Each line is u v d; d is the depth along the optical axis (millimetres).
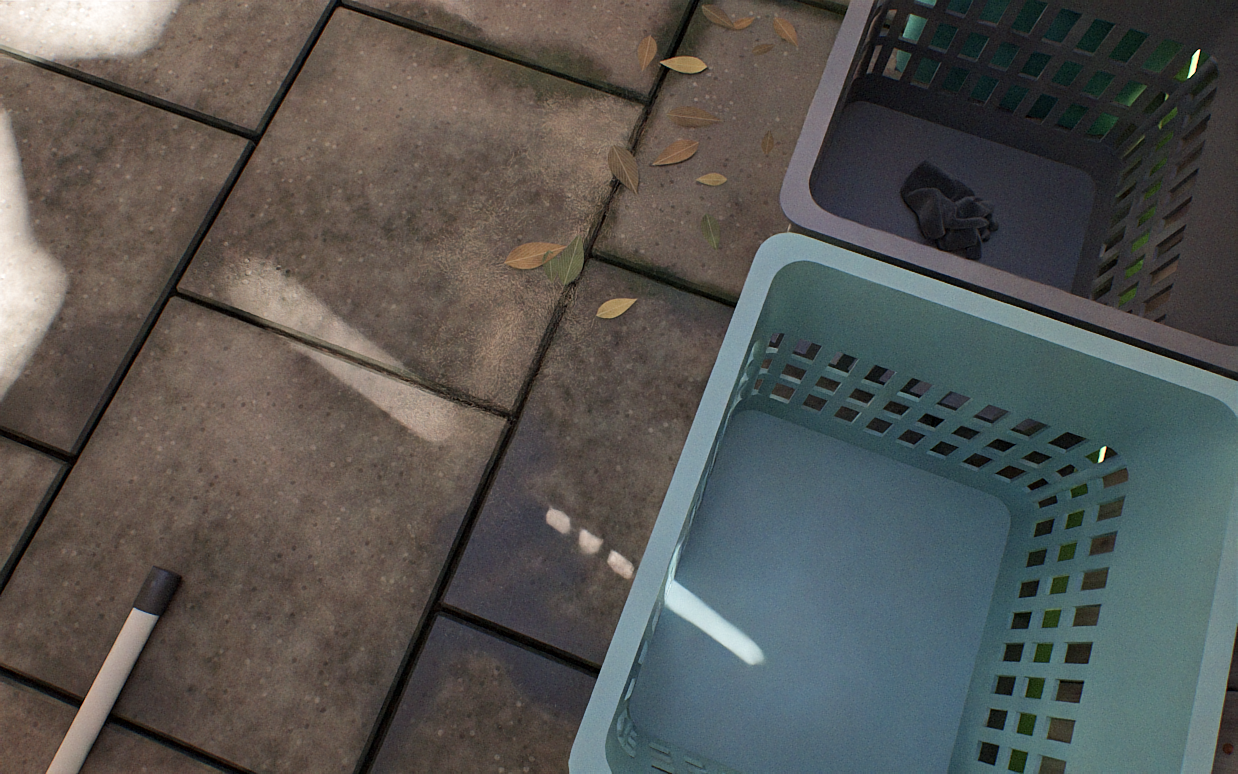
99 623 840
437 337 921
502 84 1009
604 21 1033
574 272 939
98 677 803
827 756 798
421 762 803
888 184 963
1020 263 936
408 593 846
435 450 886
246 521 867
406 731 811
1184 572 565
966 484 865
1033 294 585
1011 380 643
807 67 1014
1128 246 828
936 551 850
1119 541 654
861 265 592
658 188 970
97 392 905
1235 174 685
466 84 1008
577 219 960
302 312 930
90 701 796
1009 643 771
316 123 996
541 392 903
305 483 878
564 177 975
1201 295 669
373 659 829
